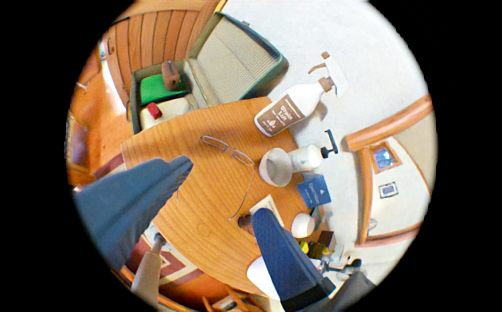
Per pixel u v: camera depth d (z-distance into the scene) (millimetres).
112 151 422
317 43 196
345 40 121
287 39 251
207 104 515
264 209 77
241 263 162
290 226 279
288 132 414
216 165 222
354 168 286
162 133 171
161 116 418
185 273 418
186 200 164
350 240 334
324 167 390
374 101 156
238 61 397
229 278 126
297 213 313
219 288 466
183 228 140
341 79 131
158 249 290
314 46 210
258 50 330
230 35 351
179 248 115
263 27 266
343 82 132
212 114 252
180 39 414
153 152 152
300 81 319
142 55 293
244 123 300
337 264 432
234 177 236
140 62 330
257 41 310
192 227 150
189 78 562
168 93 464
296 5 118
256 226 69
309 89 182
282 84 373
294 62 293
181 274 386
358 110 215
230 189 222
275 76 340
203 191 189
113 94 416
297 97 201
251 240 202
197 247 136
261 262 163
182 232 135
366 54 97
